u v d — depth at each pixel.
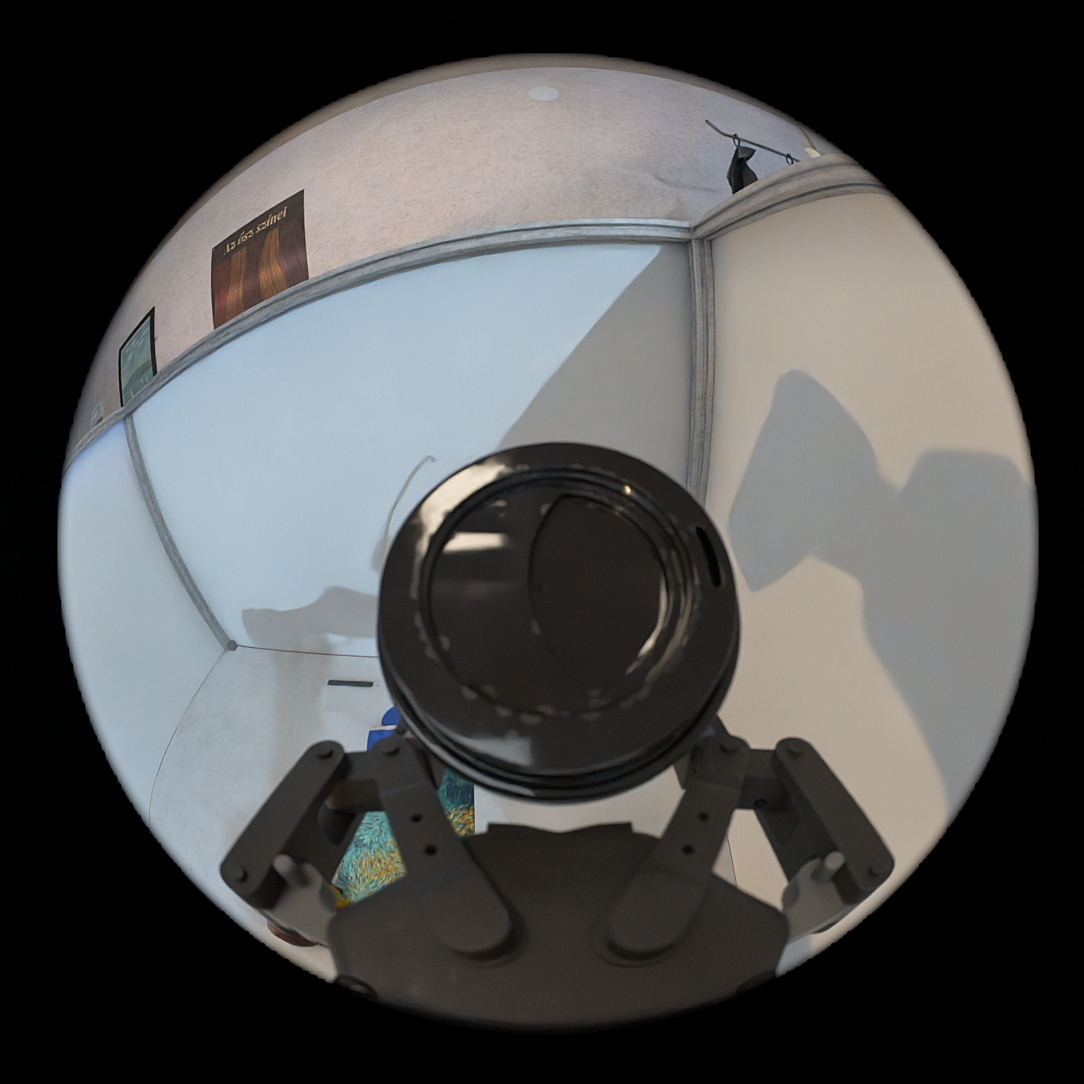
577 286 0.315
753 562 0.302
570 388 0.373
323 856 0.057
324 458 0.414
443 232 0.698
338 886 0.264
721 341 0.306
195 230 0.459
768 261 0.189
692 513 0.082
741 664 0.328
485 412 0.388
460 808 0.375
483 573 0.080
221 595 0.553
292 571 0.512
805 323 0.174
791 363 0.203
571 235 0.272
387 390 0.372
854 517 0.164
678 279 0.305
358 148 0.500
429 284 0.312
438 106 0.446
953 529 0.091
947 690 0.085
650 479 0.087
